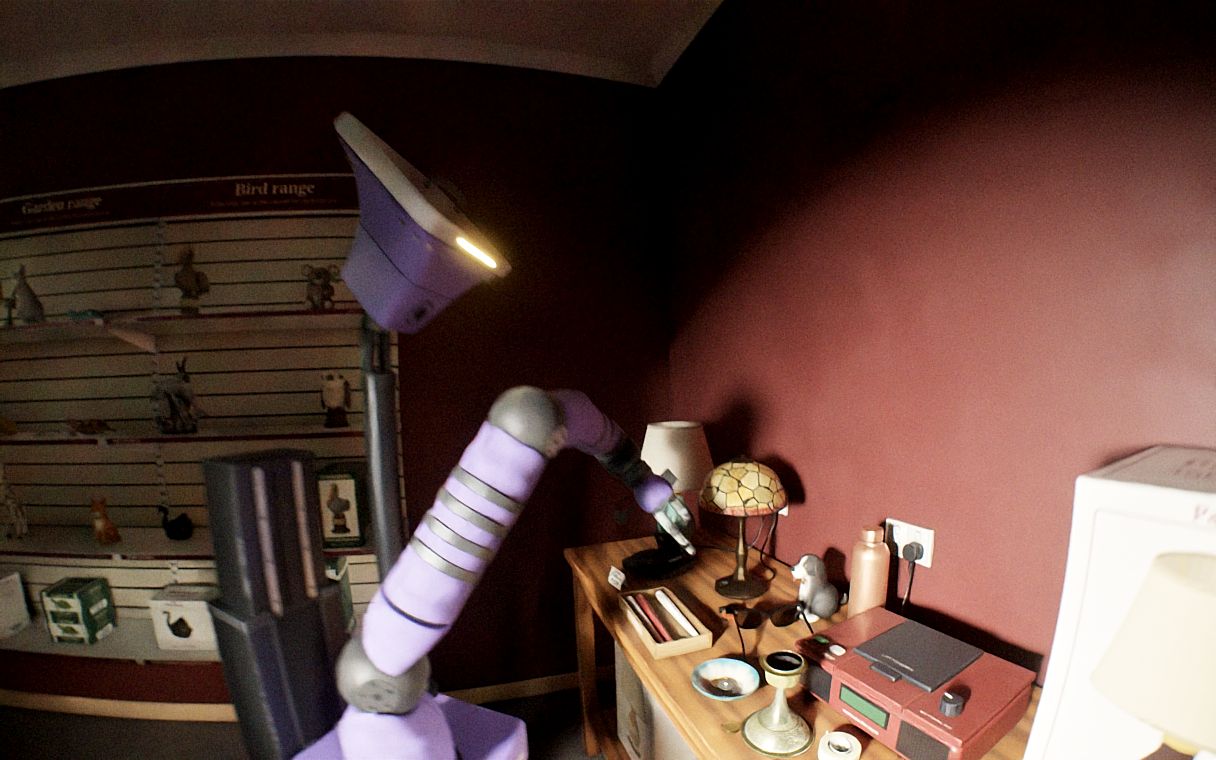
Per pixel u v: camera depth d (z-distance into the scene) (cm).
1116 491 28.6
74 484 114.2
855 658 59.7
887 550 77.2
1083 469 51.9
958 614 70.7
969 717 42.5
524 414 54.3
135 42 111.3
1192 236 36.2
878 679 53.8
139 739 106.5
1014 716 44.9
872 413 92.7
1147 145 39.5
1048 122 52.2
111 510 118.9
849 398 99.1
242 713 51.1
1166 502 24.4
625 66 177.8
